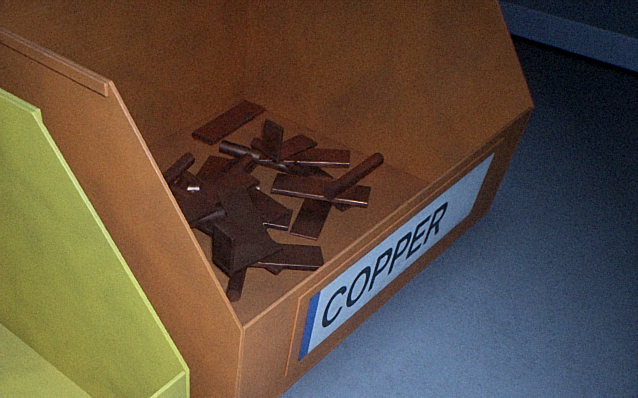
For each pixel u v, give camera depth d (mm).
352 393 504
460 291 587
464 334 550
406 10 614
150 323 356
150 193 368
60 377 505
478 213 645
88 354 446
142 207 383
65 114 387
